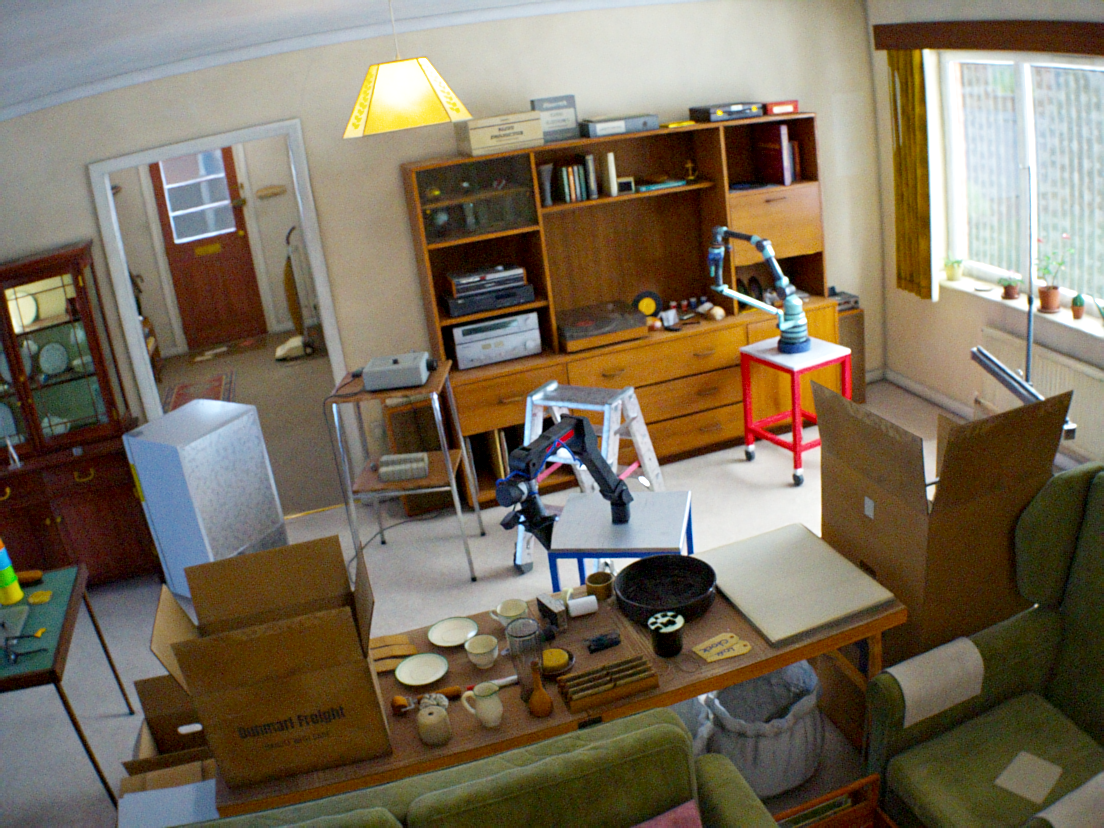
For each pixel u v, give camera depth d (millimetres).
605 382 4752
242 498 4174
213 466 4014
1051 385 4232
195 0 2246
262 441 4259
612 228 4986
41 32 2014
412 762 1998
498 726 2089
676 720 1948
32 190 4077
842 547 2680
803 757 2599
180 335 8850
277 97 4310
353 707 1961
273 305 9033
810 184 4853
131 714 3418
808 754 2621
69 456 4105
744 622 2348
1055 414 2185
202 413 4209
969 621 2386
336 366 4799
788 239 4914
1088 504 2190
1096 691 2119
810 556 2558
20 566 4169
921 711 2170
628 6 4652
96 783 3011
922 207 4763
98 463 4152
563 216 4889
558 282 4993
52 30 2043
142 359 4492
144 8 2148
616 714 2107
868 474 2457
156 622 1906
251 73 4236
